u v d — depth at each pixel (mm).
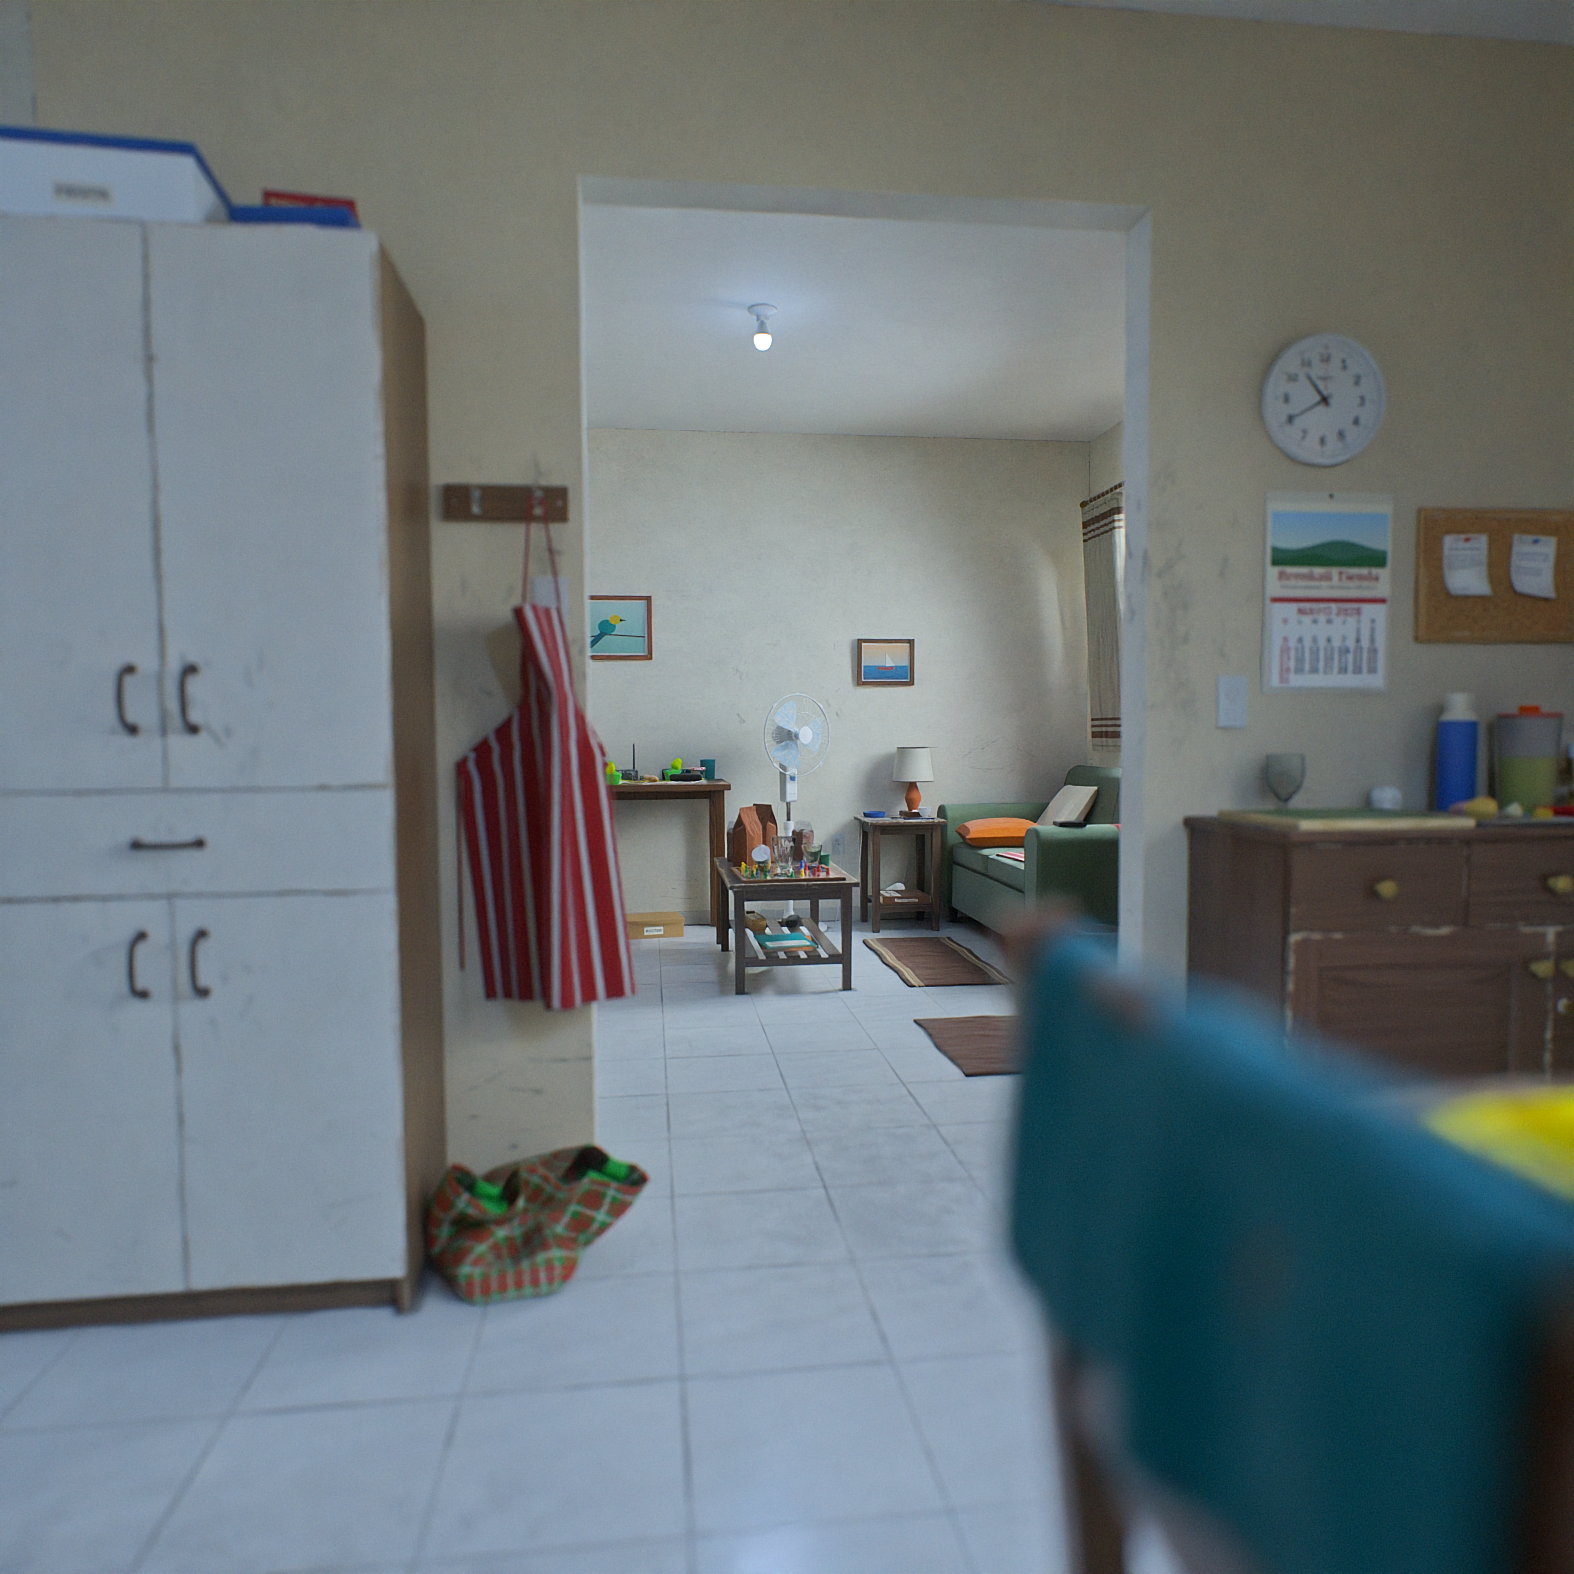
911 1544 1326
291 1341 1778
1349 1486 250
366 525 1766
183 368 1718
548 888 2061
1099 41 2275
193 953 1729
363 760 1786
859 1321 1826
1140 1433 354
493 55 2127
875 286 3697
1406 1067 2070
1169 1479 348
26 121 2031
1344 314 2377
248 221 1829
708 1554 1312
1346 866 2029
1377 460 2406
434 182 2127
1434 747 2463
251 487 1741
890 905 5331
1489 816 2127
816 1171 2449
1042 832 4210
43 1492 1427
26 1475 1460
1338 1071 295
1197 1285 343
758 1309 1866
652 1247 2093
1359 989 2048
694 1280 1966
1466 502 2438
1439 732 2387
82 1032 1756
